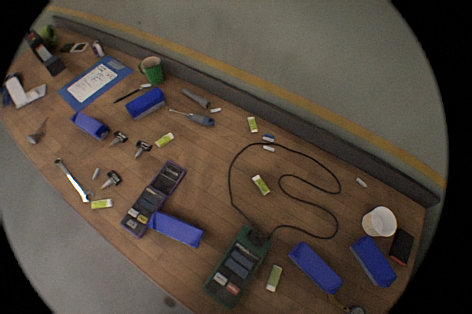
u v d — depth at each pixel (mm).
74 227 1429
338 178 668
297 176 666
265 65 614
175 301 1225
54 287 1216
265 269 542
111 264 1320
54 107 820
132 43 893
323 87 557
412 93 413
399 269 523
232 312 492
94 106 817
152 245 571
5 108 833
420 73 366
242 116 790
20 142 736
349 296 501
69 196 634
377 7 332
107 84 873
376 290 502
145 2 669
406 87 413
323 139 680
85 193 634
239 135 748
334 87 536
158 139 739
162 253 561
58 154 709
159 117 787
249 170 682
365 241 516
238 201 633
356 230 587
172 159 701
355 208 619
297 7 431
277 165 691
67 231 1413
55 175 669
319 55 492
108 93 851
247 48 602
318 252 560
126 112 799
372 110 515
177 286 521
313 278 496
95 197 635
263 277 533
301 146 727
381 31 364
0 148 1757
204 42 678
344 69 481
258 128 763
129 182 661
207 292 493
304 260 506
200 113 796
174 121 778
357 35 402
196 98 802
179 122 775
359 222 598
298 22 458
